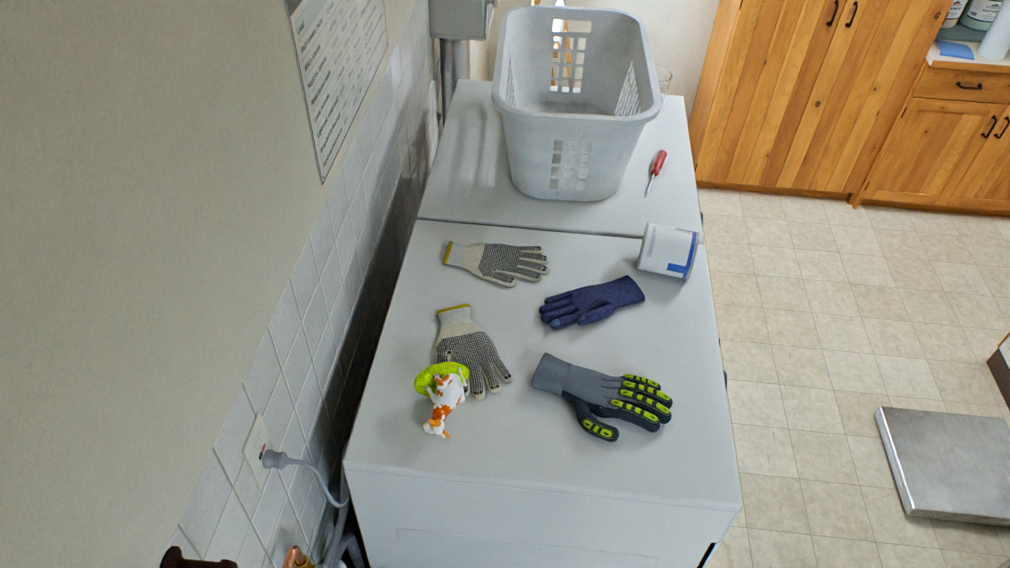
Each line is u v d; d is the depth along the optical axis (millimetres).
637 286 1510
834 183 3752
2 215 537
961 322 3263
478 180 1802
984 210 3808
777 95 3425
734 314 3262
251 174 977
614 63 1967
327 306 1388
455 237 1645
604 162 1640
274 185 1062
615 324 1466
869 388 2980
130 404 734
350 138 1433
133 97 688
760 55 3289
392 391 1332
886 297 3366
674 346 1428
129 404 732
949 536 2522
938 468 2625
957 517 2518
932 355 3118
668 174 1842
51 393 611
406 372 1364
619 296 1490
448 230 1662
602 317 1451
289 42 1067
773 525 2535
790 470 2694
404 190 2016
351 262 1531
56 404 619
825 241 3643
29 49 548
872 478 2679
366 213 1617
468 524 1340
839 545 2488
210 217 870
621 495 1199
